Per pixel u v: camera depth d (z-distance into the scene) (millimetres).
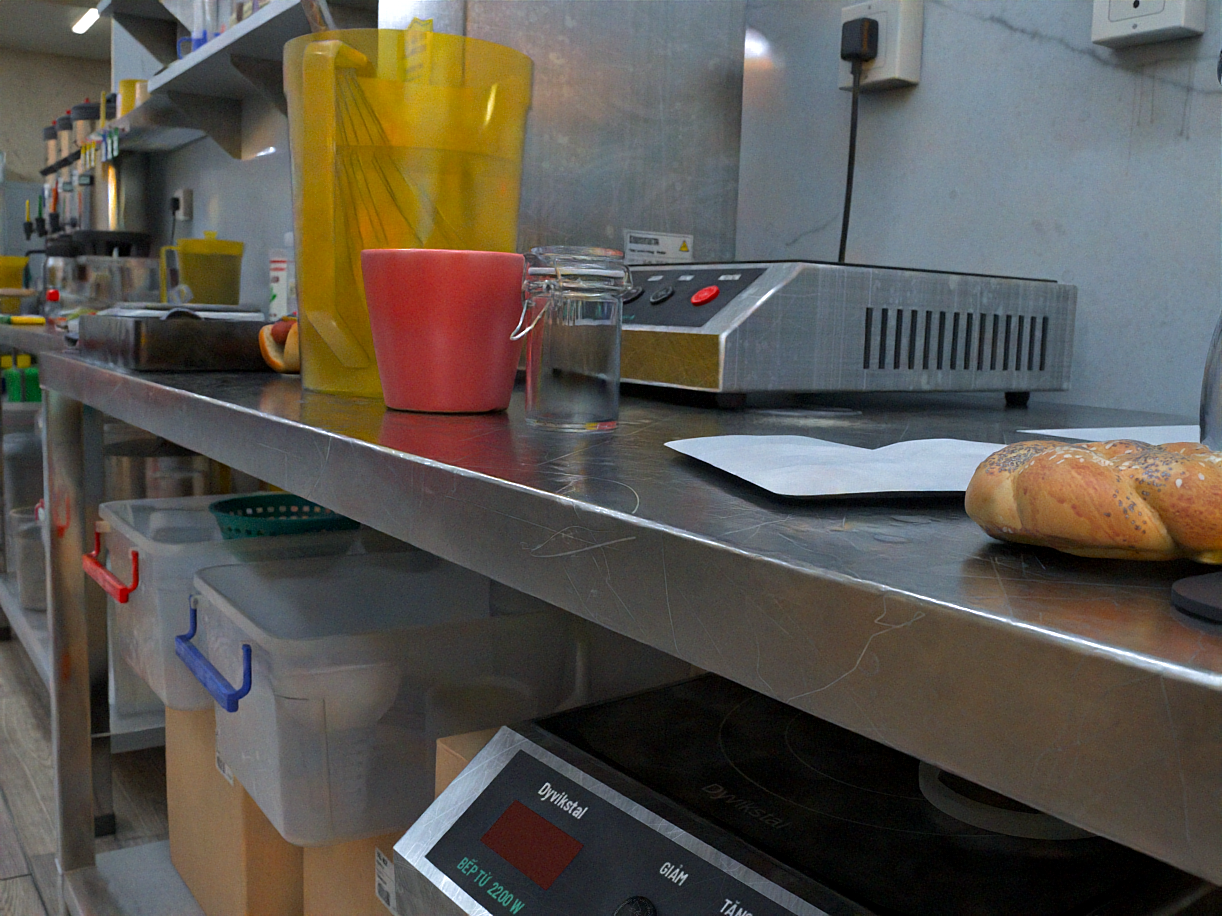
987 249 1116
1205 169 934
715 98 1200
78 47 9155
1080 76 1024
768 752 598
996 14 1094
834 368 845
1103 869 472
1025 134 1075
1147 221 979
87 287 3304
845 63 1209
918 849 493
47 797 2000
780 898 467
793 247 1337
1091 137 1018
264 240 2892
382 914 991
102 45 9066
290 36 2280
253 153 2941
